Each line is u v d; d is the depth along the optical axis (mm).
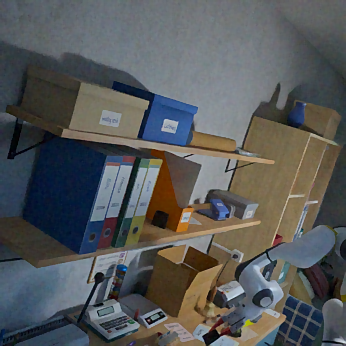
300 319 3476
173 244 2479
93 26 1483
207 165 2498
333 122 3102
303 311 3471
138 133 1538
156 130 1577
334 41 2909
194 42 1994
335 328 1720
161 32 1782
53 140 1408
